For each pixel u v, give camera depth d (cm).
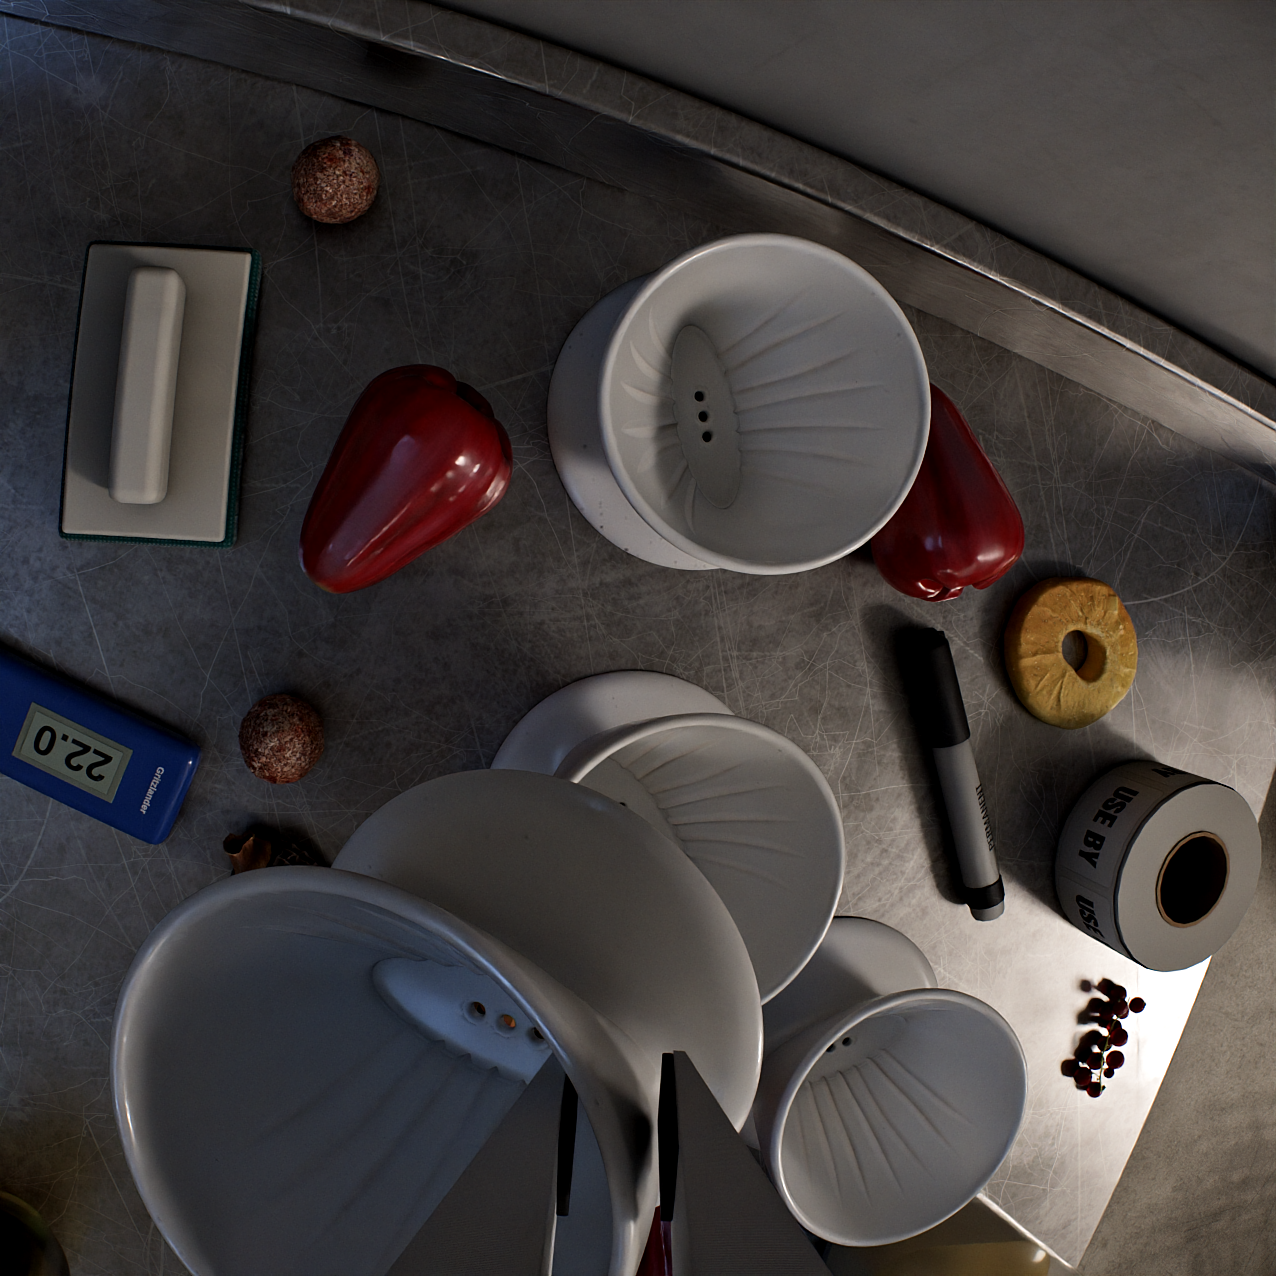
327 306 40.8
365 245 40.8
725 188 39.3
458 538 43.2
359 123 40.0
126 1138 21.0
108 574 40.0
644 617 45.4
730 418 44.3
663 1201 17.5
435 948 23.9
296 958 24.4
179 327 36.6
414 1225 23.3
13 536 38.9
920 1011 46.8
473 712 44.2
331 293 40.7
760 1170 16.2
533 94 35.2
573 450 43.3
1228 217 31.8
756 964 41.2
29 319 38.0
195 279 37.5
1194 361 42.5
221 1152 22.8
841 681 47.9
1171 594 51.8
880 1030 49.8
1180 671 52.5
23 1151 41.7
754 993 25.0
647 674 45.5
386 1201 23.7
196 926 20.2
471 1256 13.6
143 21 34.8
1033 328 43.6
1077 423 49.3
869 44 29.6
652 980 25.4
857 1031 49.5
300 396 41.0
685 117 36.2
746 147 36.8
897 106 33.0
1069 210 36.2
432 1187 24.0
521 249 42.3
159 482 36.1
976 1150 44.7
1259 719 54.4
